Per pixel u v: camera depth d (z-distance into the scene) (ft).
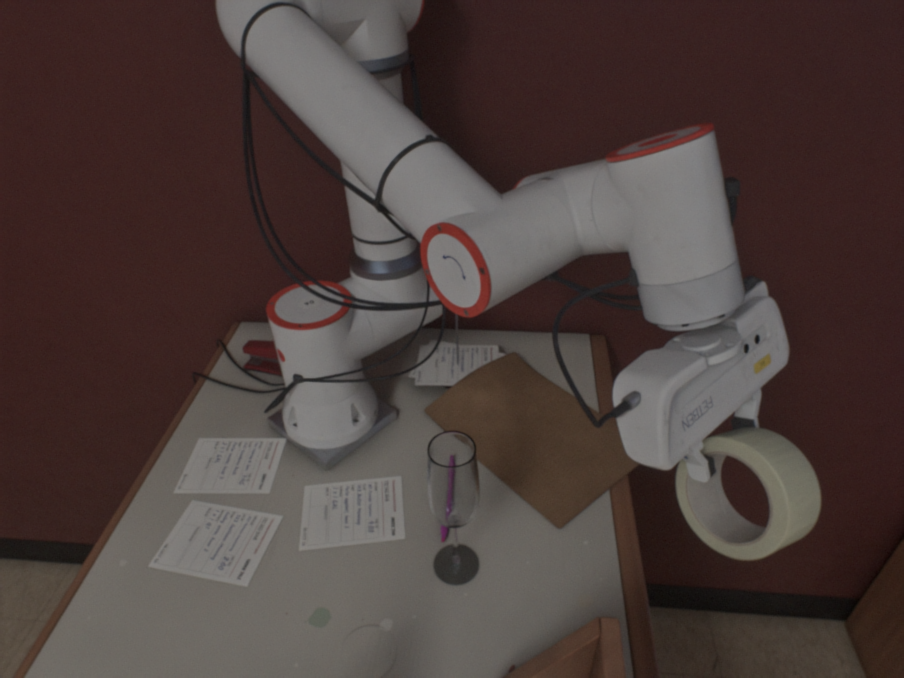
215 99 3.166
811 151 3.042
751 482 4.511
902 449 4.176
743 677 5.095
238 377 3.597
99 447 4.983
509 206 1.620
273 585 2.554
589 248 1.749
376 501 2.870
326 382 2.838
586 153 3.154
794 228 3.293
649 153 1.453
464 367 3.501
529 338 3.810
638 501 4.758
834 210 3.212
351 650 2.335
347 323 2.805
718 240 1.517
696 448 1.691
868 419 4.044
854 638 5.247
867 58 2.772
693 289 1.546
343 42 2.306
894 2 2.634
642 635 2.349
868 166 3.060
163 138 3.322
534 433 3.169
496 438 3.149
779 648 5.271
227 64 3.054
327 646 2.349
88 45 3.062
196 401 3.446
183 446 3.181
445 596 2.495
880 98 2.867
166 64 3.082
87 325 4.193
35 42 3.078
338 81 1.800
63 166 3.481
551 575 2.554
